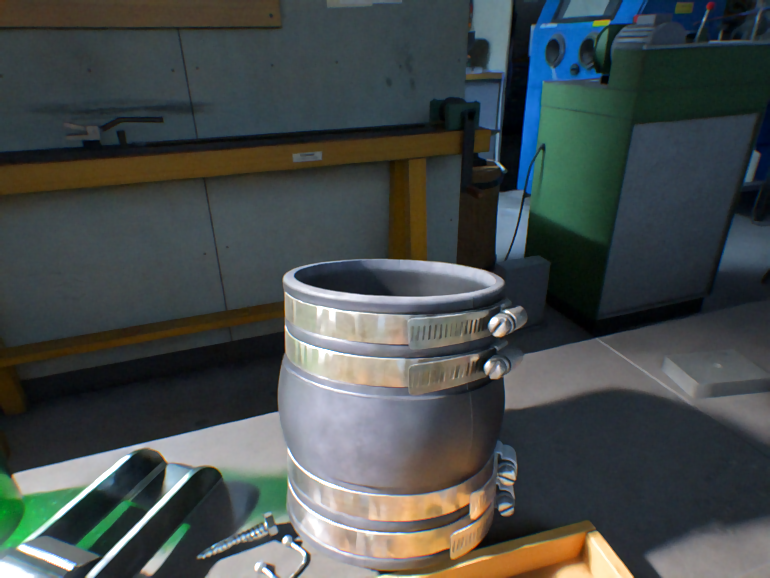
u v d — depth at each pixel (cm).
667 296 220.9
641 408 38.3
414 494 23.4
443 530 24.3
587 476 32.5
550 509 30.2
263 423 37.5
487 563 25.2
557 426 36.6
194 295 184.9
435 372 21.7
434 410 22.4
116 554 24.8
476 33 402.3
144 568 27.4
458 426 22.9
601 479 32.2
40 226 159.7
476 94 378.1
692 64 175.2
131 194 164.6
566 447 34.8
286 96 168.4
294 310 24.0
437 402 22.4
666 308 223.5
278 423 37.5
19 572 23.4
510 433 36.1
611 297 209.6
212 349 196.5
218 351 197.7
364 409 22.2
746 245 303.6
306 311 23.2
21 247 160.3
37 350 157.6
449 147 169.7
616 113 181.9
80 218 162.5
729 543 28.1
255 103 166.1
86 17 141.7
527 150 383.7
